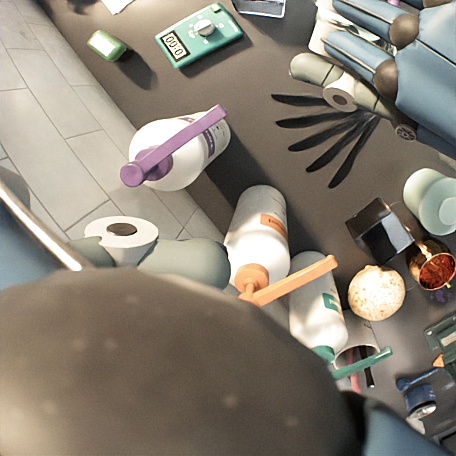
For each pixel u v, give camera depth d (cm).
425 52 11.8
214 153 38.2
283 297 62.6
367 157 49.1
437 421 85.8
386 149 48.0
